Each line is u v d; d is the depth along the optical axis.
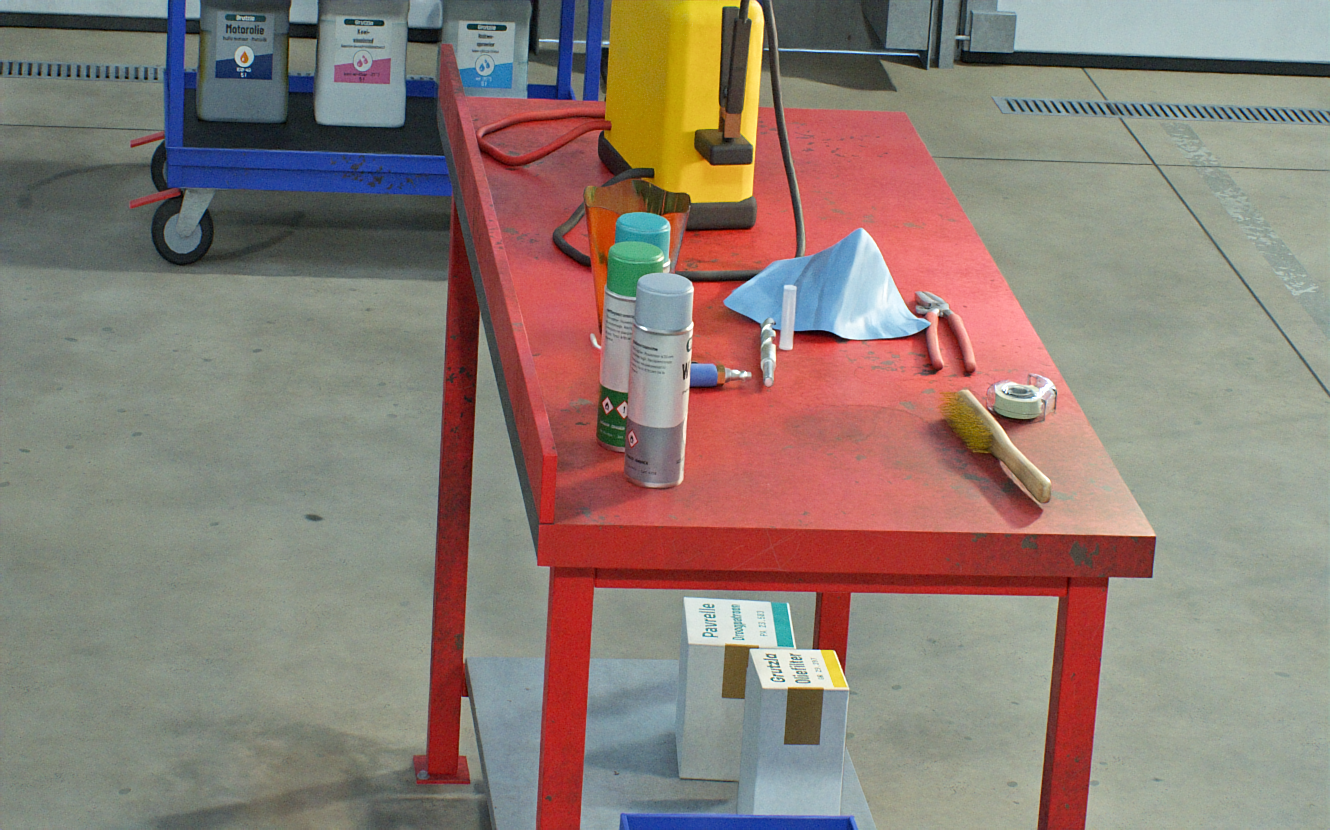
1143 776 6.027
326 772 5.833
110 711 5.967
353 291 7.773
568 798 4.339
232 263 7.872
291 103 8.145
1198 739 6.164
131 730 5.913
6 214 8.044
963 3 9.598
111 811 5.668
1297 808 5.965
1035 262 8.253
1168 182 8.837
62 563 6.459
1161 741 6.147
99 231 7.990
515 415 4.484
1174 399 7.558
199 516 6.681
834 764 5.104
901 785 5.936
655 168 5.154
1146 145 9.090
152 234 7.809
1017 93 9.405
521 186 5.272
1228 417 7.490
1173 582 6.733
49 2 9.269
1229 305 8.092
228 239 8.004
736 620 5.491
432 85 8.260
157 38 9.290
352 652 6.226
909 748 6.056
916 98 9.302
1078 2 9.592
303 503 6.767
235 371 7.322
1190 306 8.068
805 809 5.117
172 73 7.674
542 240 5.073
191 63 9.123
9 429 6.976
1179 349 7.822
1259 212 8.686
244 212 8.168
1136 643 6.486
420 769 5.851
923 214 5.291
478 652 6.261
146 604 6.335
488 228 4.867
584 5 9.503
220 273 7.812
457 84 5.423
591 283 4.935
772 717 5.075
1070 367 7.679
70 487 6.755
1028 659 6.395
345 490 6.834
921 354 4.786
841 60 9.553
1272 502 7.106
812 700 5.075
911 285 5.019
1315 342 7.921
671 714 5.657
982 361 4.779
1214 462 7.268
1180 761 6.086
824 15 9.586
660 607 6.476
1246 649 6.497
